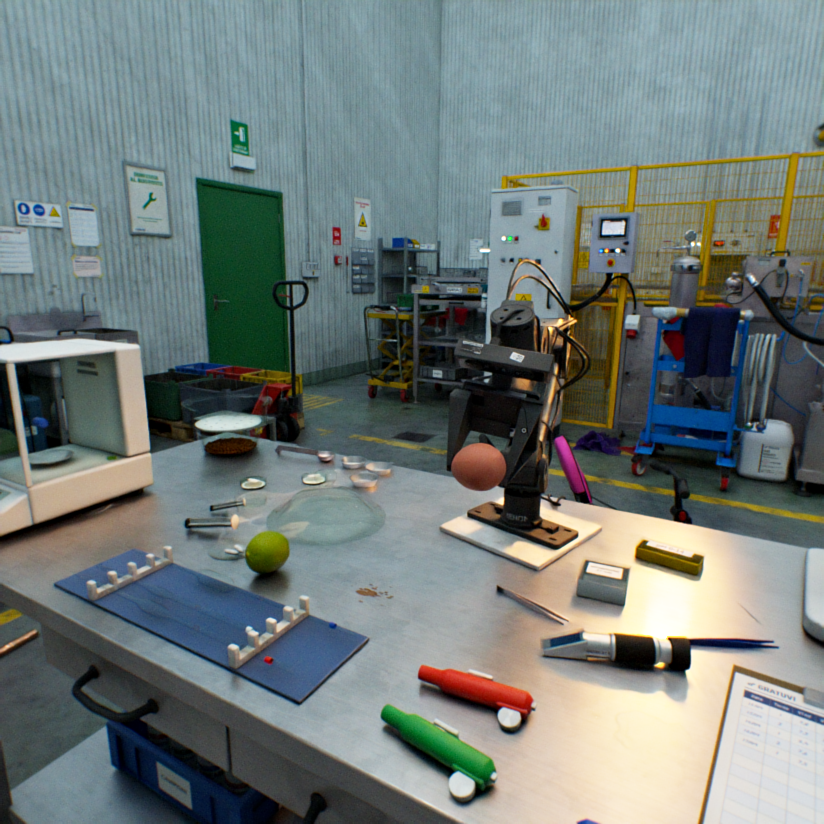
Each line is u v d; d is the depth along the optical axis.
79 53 4.163
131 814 1.164
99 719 1.716
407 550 0.948
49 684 1.859
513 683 0.642
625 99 7.327
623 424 4.610
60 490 1.030
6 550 0.934
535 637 0.723
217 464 1.362
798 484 3.725
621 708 0.606
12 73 3.820
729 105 6.694
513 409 0.757
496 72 8.061
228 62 5.279
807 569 0.840
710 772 0.524
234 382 4.699
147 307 4.883
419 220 8.506
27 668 1.932
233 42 5.290
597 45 7.366
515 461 0.714
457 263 8.925
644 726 0.582
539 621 0.757
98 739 1.349
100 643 0.724
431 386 6.857
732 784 0.511
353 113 6.892
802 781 0.515
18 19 3.811
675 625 0.751
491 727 0.579
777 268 3.630
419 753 0.547
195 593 0.807
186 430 4.523
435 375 5.788
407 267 7.556
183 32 4.854
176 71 4.842
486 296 4.685
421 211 8.510
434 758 0.535
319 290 6.763
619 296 4.418
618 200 7.603
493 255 4.533
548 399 1.040
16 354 0.983
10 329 3.983
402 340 8.511
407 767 0.531
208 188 5.260
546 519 1.049
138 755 1.219
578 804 0.496
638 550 0.925
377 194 7.515
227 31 5.227
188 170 5.055
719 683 0.645
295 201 6.237
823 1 6.201
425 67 8.123
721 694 0.628
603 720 0.589
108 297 4.579
